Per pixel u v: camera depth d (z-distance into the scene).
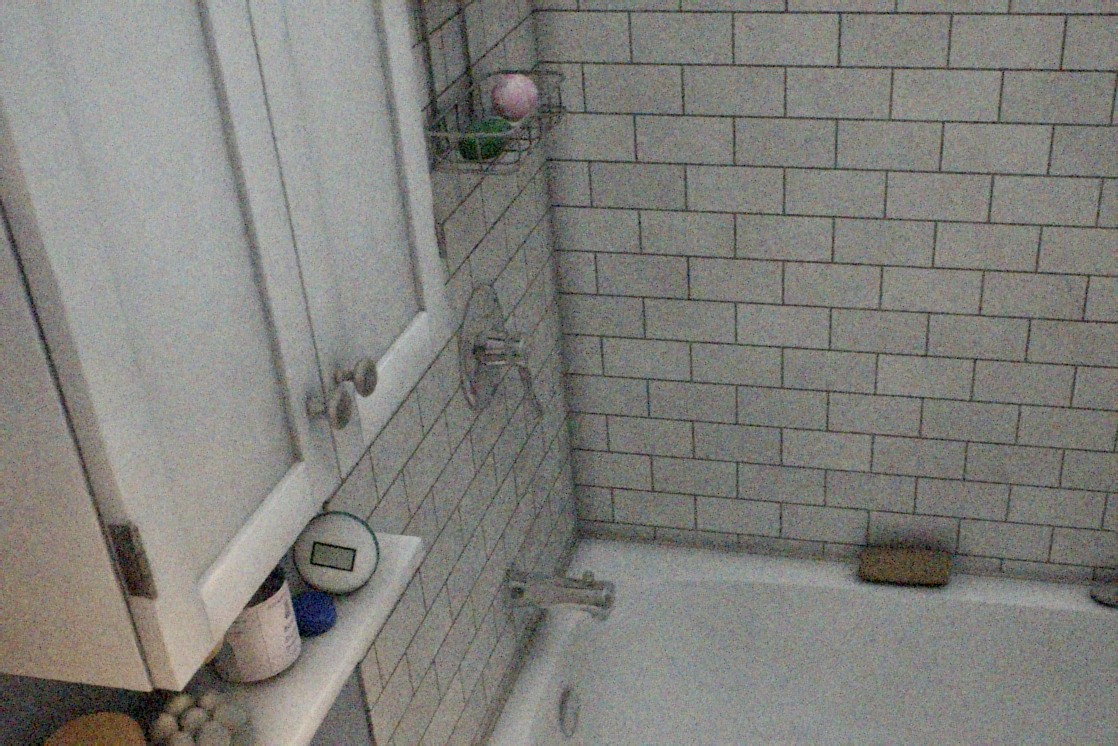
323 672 1.228
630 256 2.230
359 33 1.035
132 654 0.845
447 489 1.867
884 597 2.388
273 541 0.958
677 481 2.449
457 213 1.813
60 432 0.759
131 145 0.769
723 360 2.294
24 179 0.676
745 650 2.501
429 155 1.703
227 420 0.896
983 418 2.241
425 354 1.200
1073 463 2.247
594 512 2.529
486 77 1.842
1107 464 2.234
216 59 0.838
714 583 2.441
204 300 0.856
